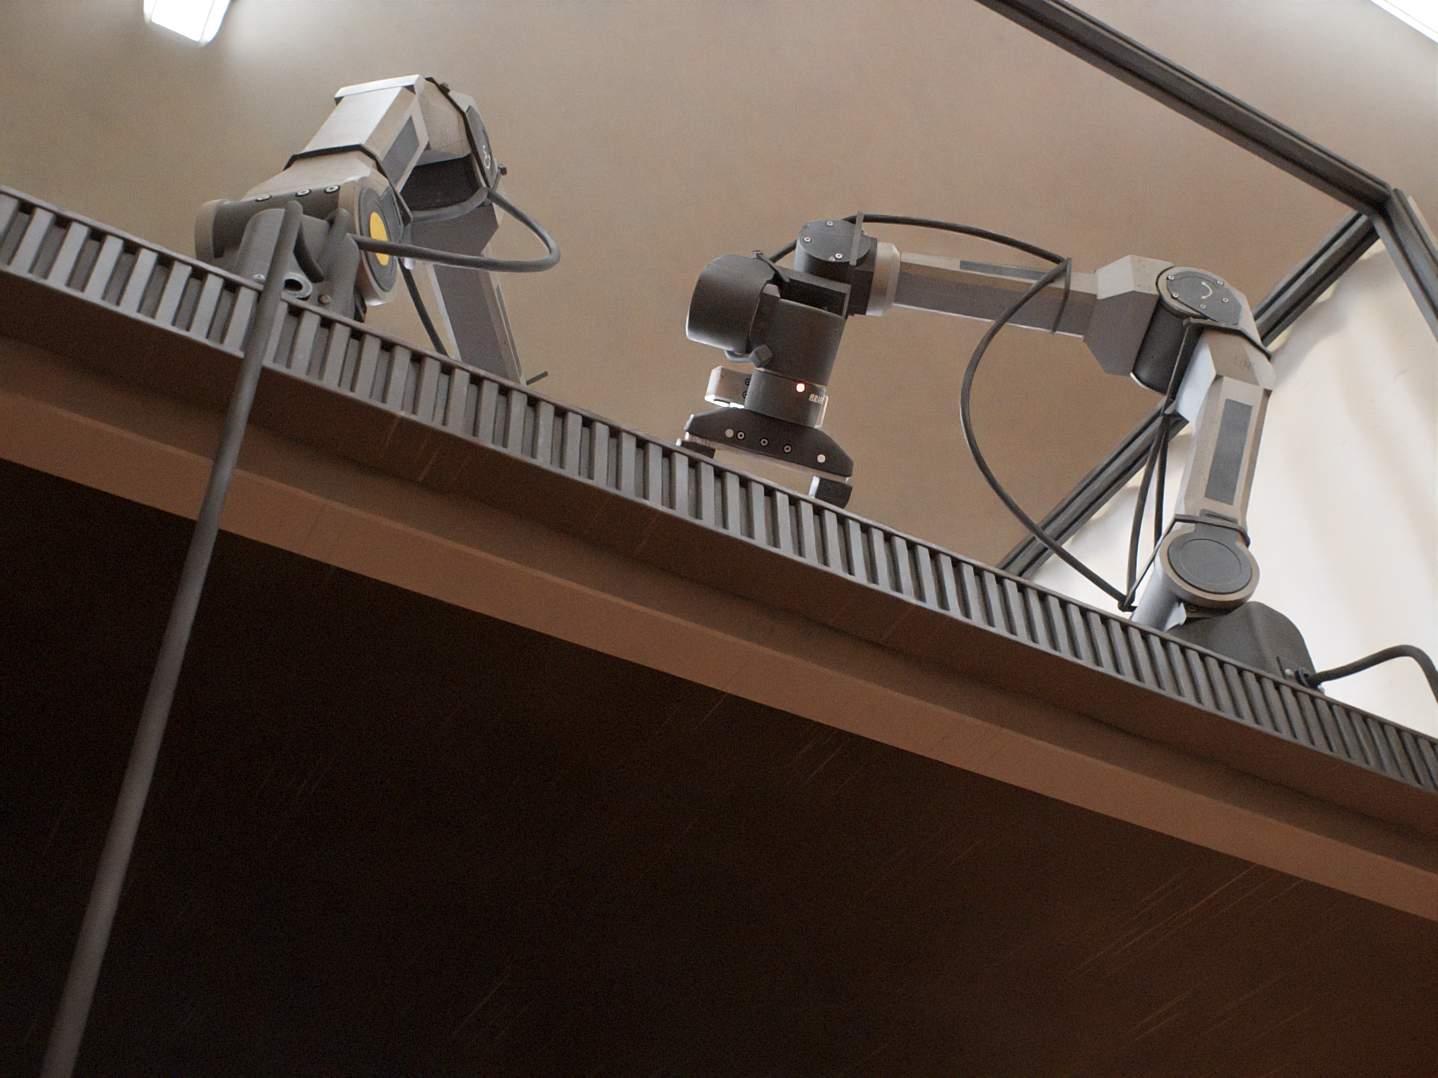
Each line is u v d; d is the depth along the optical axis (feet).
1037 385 10.441
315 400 1.903
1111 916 2.997
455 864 2.800
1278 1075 3.544
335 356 1.939
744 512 2.170
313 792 2.624
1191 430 5.855
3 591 2.236
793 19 8.463
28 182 9.087
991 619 2.292
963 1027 3.327
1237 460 3.425
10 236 1.806
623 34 8.501
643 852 2.787
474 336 3.618
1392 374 4.969
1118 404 10.585
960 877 2.878
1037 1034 3.360
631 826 2.725
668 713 2.488
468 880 2.841
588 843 2.761
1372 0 8.469
